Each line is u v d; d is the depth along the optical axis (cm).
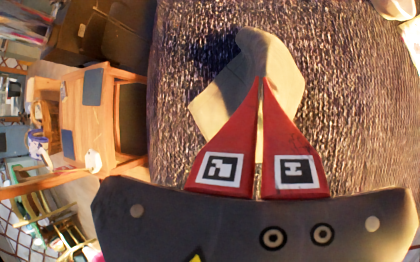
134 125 105.8
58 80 124.7
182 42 34.9
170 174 34.4
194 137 33.7
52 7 159.2
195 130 33.7
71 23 60.8
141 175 105.2
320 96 30.1
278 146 7.9
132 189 5.3
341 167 28.8
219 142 8.5
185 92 34.3
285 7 31.7
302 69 30.8
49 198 143.8
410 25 24.3
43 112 68.7
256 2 32.7
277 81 17.7
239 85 31.9
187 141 33.8
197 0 34.8
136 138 105.3
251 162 7.5
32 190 35.6
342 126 29.2
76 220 125.3
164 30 36.3
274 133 8.8
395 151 26.4
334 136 29.4
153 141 36.4
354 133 28.7
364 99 28.5
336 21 29.8
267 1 32.3
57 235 76.2
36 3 114.3
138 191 5.2
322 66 30.2
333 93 29.7
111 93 66.3
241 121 10.0
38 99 68.8
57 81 123.3
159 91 35.8
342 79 29.5
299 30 31.1
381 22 27.7
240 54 32.6
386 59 27.6
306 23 30.9
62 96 64.6
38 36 39.6
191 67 34.3
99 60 90.6
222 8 33.8
